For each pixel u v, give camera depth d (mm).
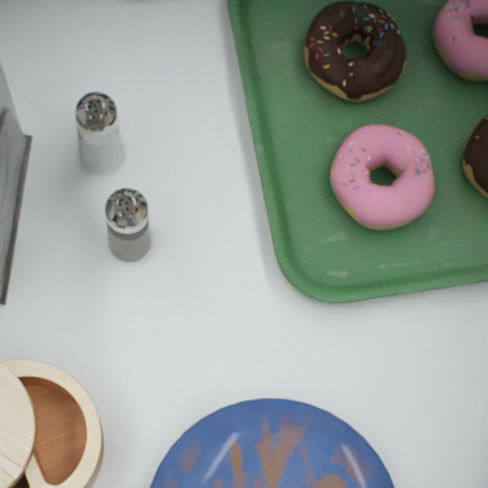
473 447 813
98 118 771
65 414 800
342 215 848
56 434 796
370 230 846
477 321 835
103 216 845
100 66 874
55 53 876
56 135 859
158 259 839
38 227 842
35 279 832
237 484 796
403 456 810
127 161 856
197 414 812
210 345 824
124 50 878
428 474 807
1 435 748
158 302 831
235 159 860
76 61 875
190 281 835
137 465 802
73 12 884
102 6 886
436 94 874
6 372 758
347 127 865
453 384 823
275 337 827
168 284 834
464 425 816
